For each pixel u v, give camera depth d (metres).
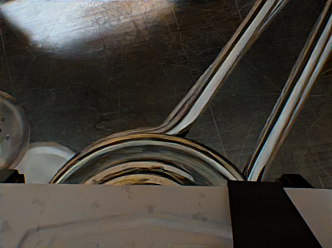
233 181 0.117
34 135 0.408
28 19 0.423
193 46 0.379
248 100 0.363
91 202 0.102
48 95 0.409
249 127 0.360
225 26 0.374
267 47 0.364
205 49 0.376
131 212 0.097
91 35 0.404
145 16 0.393
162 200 0.104
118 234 0.089
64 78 0.407
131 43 0.394
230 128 0.364
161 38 0.387
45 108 0.408
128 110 0.388
